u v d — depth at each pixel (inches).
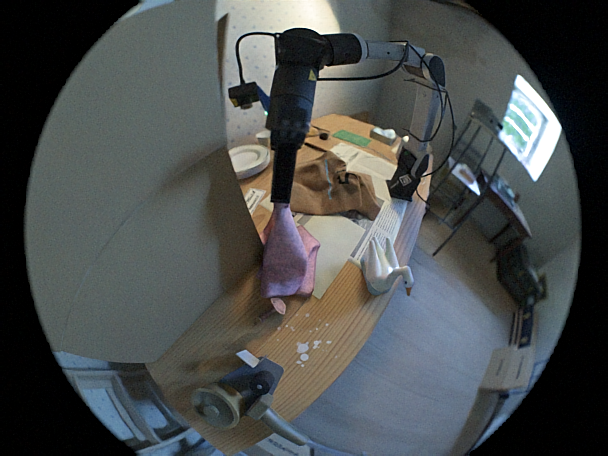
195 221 6.35
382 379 26.36
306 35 3.82
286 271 11.80
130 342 4.34
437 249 48.20
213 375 7.56
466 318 31.42
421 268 44.38
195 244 6.98
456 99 29.55
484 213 47.31
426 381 22.71
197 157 4.69
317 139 26.25
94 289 2.28
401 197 17.84
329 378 8.06
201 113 3.58
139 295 4.78
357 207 16.36
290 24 11.79
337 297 11.66
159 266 5.50
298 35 3.60
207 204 6.47
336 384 26.97
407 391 22.36
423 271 43.71
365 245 14.25
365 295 11.67
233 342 9.42
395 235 14.84
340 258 13.48
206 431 3.76
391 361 29.13
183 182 4.91
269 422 4.83
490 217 44.79
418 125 10.68
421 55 4.22
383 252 11.82
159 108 2.32
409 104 47.59
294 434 4.34
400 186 16.91
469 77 17.23
